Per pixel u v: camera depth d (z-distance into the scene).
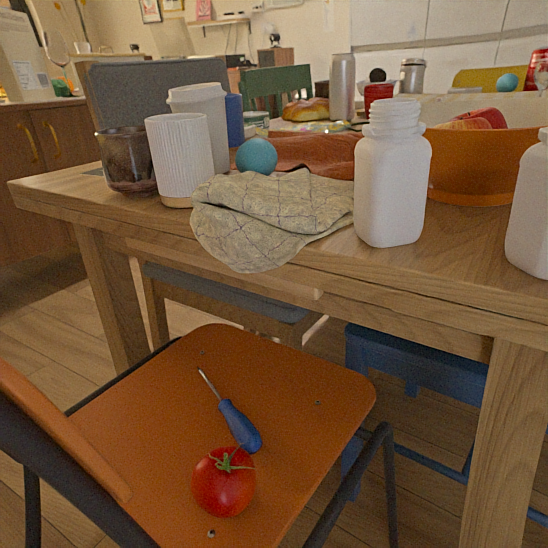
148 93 1.009
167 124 0.506
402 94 1.487
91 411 0.665
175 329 1.662
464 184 0.480
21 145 1.728
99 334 1.662
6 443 0.220
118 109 0.956
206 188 0.444
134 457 0.584
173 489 0.538
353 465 0.570
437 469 0.828
